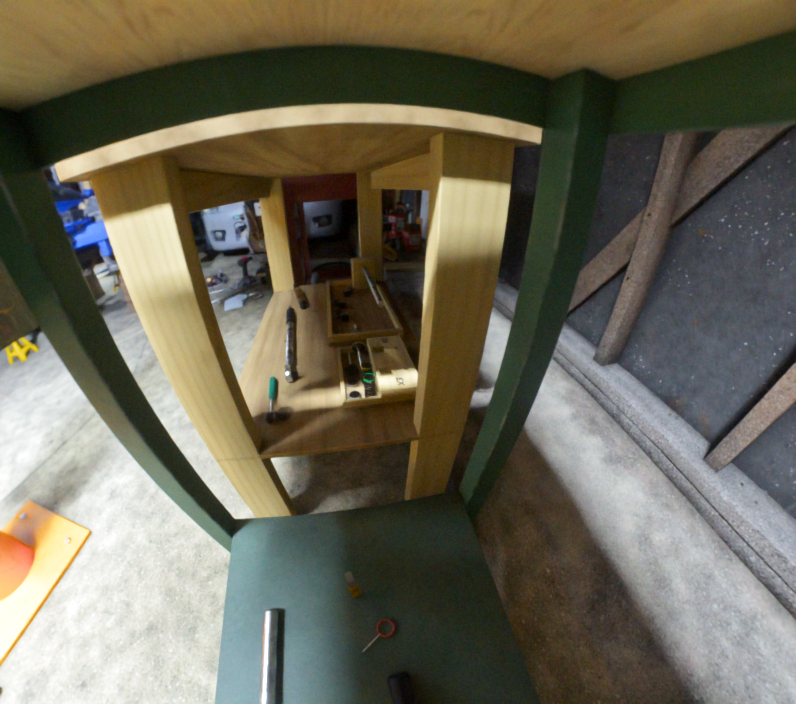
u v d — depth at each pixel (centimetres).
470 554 35.5
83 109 10.2
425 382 41.0
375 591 31.9
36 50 5.9
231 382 36.9
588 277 75.1
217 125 17.6
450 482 70.4
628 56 8.9
